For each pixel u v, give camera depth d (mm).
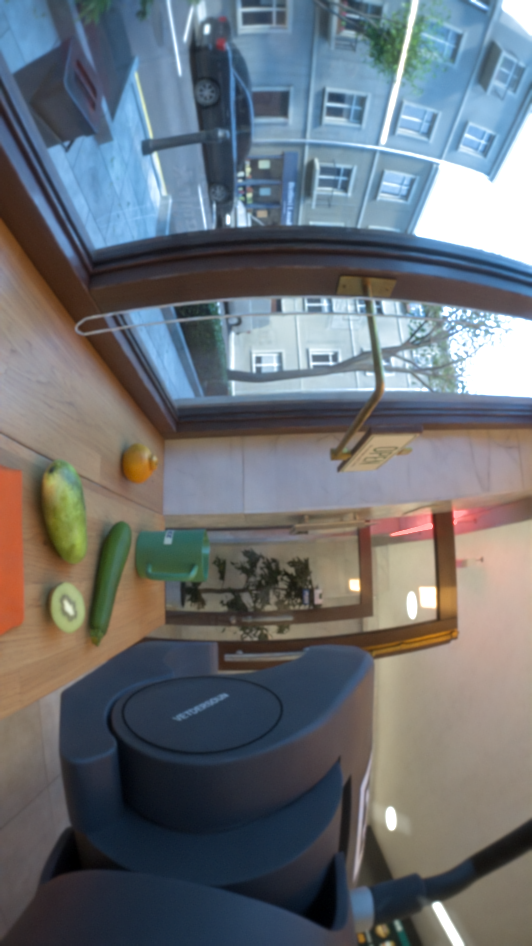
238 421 1017
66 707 60
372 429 576
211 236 452
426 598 2765
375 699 3864
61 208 355
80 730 53
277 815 50
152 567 773
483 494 986
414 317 408
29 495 386
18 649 331
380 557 3812
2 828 825
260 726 60
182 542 778
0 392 329
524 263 427
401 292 465
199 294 482
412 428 572
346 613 2642
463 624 2101
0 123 212
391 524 2843
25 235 333
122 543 597
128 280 447
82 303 470
